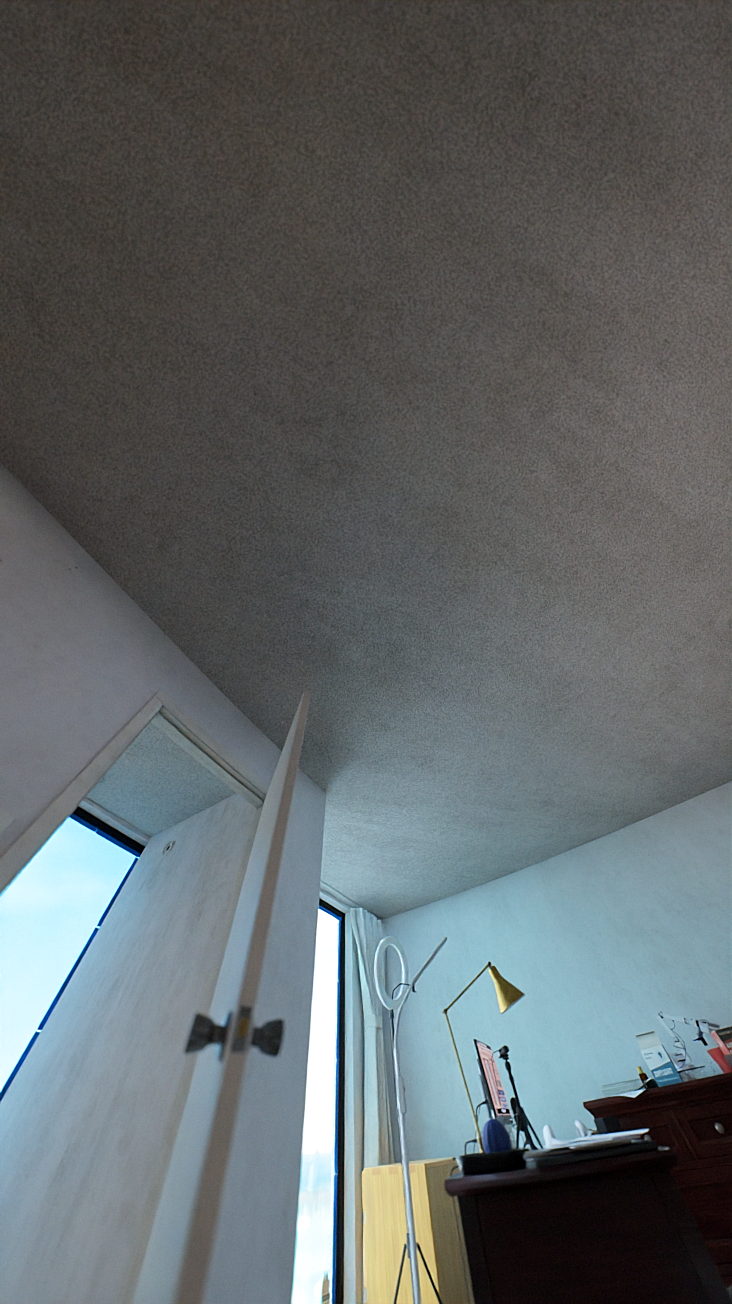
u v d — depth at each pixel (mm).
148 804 2322
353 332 1095
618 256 1009
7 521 1129
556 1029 2150
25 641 1003
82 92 771
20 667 954
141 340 1062
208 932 1412
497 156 882
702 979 1944
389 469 1338
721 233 981
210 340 1079
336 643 1743
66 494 1292
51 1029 1454
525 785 2440
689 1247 643
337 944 3071
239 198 902
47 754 911
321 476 1337
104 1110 1011
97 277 968
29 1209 883
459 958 2829
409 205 931
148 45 740
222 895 1555
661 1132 1416
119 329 1041
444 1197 1486
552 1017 2208
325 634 1713
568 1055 2023
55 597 1174
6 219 880
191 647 1702
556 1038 2115
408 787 2356
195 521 1392
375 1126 2002
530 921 2751
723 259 1016
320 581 1570
